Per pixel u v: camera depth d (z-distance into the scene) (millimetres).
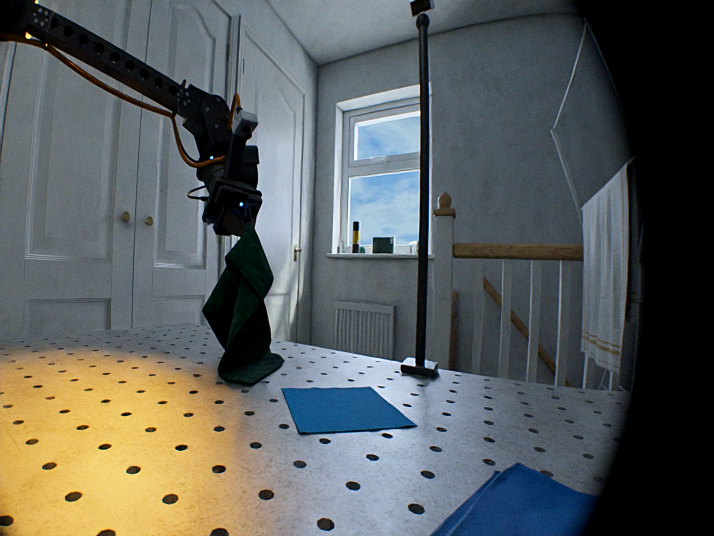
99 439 282
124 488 220
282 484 244
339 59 2608
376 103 2582
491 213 2007
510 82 1941
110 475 233
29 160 932
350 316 2420
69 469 230
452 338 1979
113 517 190
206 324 1658
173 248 1467
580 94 1707
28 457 233
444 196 1277
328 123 2659
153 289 1377
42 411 318
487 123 2021
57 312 1033
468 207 2084
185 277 1531
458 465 272
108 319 1201
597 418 342
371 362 629
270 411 379
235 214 559
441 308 1268
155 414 349
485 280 1949
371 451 298
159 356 589
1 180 860
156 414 349
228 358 502
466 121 2094
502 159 1972
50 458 239
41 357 511
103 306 1186
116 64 500
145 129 1316
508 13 1892
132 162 1270
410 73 2302
